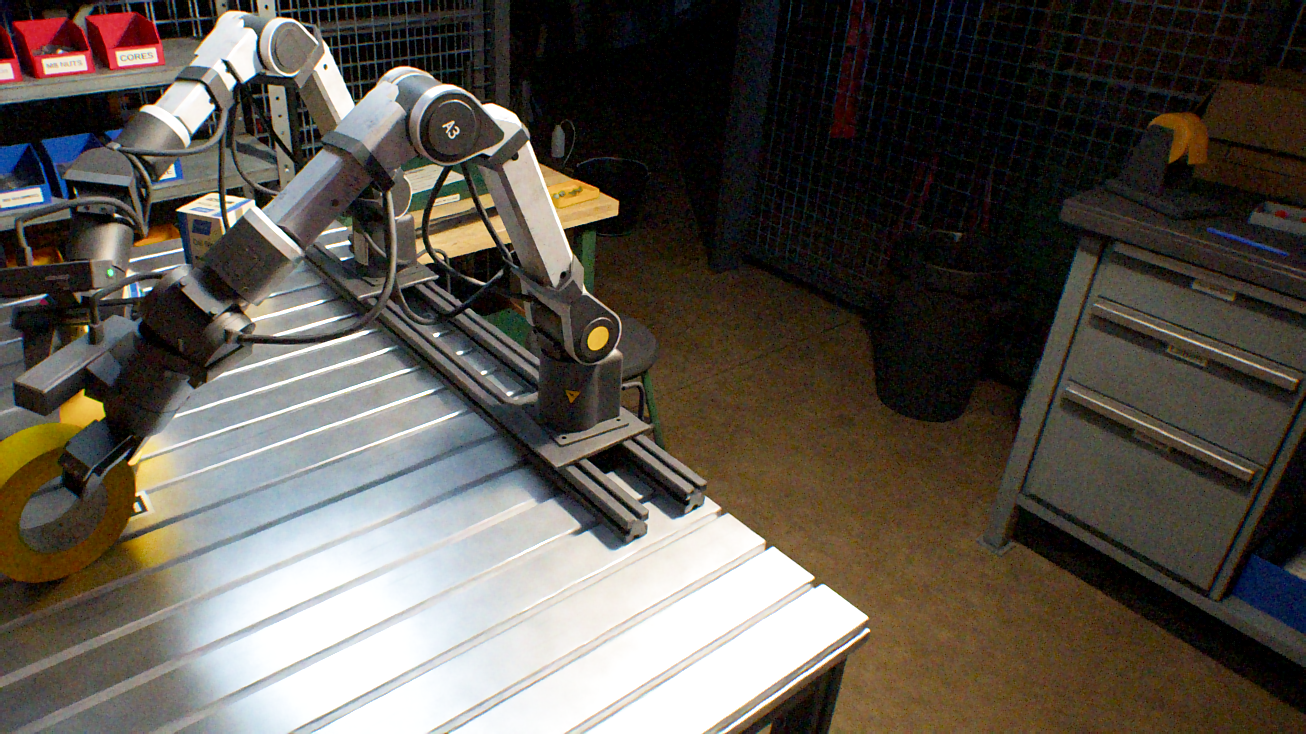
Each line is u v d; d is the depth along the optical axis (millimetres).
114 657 754
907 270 2574
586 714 712
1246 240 1625
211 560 856
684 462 2527
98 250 880
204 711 714
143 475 966
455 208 2275
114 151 907
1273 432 1665
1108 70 2465
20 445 787
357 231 1286
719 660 761
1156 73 2372
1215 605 1842
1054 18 2544
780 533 2275
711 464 2521
